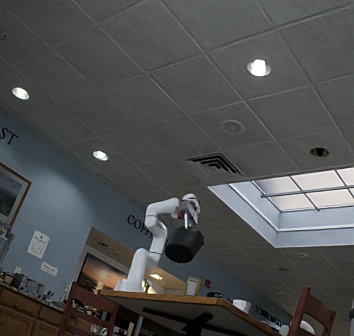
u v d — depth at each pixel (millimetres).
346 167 4270
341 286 7286
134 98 4181
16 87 4487
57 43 3764
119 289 2261
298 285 7741
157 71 3770
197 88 3836
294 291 8114
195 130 4392
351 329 1118
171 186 5574
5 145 4920
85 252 6461
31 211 5069
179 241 2149
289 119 3886
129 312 3234
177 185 5511
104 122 4670
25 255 4926
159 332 3741
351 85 3341
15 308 4087
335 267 6622
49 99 4543
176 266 6902
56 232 5295
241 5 2964
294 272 7208
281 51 3233
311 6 2825
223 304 1837
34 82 4342
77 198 5611
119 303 2351
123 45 3590
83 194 5694
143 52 3607
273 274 7534
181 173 5221
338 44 3036
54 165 5406
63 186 5468
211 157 5151
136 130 4655
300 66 3320
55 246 5255
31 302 4207
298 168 4532
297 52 3200
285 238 6431
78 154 5457
